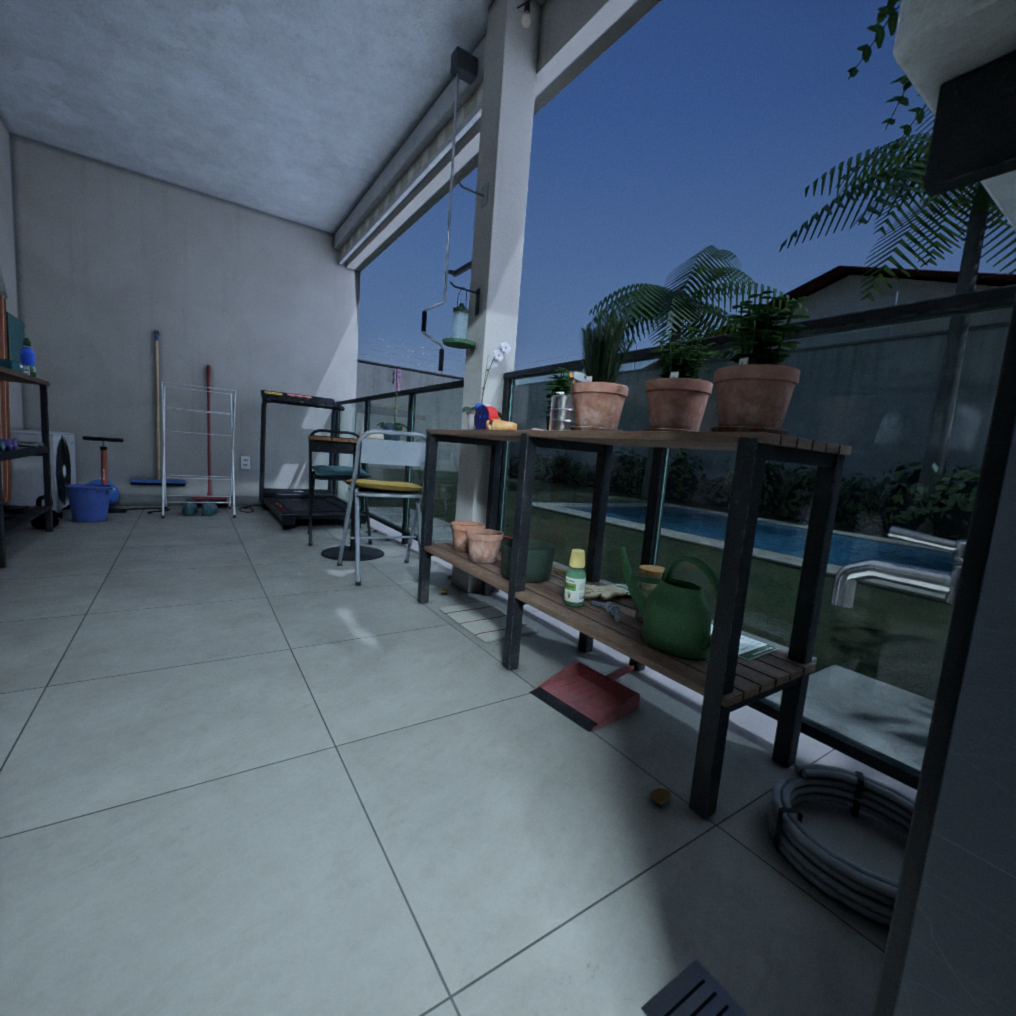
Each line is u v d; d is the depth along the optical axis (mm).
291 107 2952
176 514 3891
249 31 2416
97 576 2195
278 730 1159
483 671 1553
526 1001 627
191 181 3934
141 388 4078
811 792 1028
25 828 829
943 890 275
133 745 1064
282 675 1425
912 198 6373
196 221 4122
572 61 2099
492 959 675
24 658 1406
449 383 2790
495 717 1290
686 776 1107
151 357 4086
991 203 6507
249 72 2691
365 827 889
